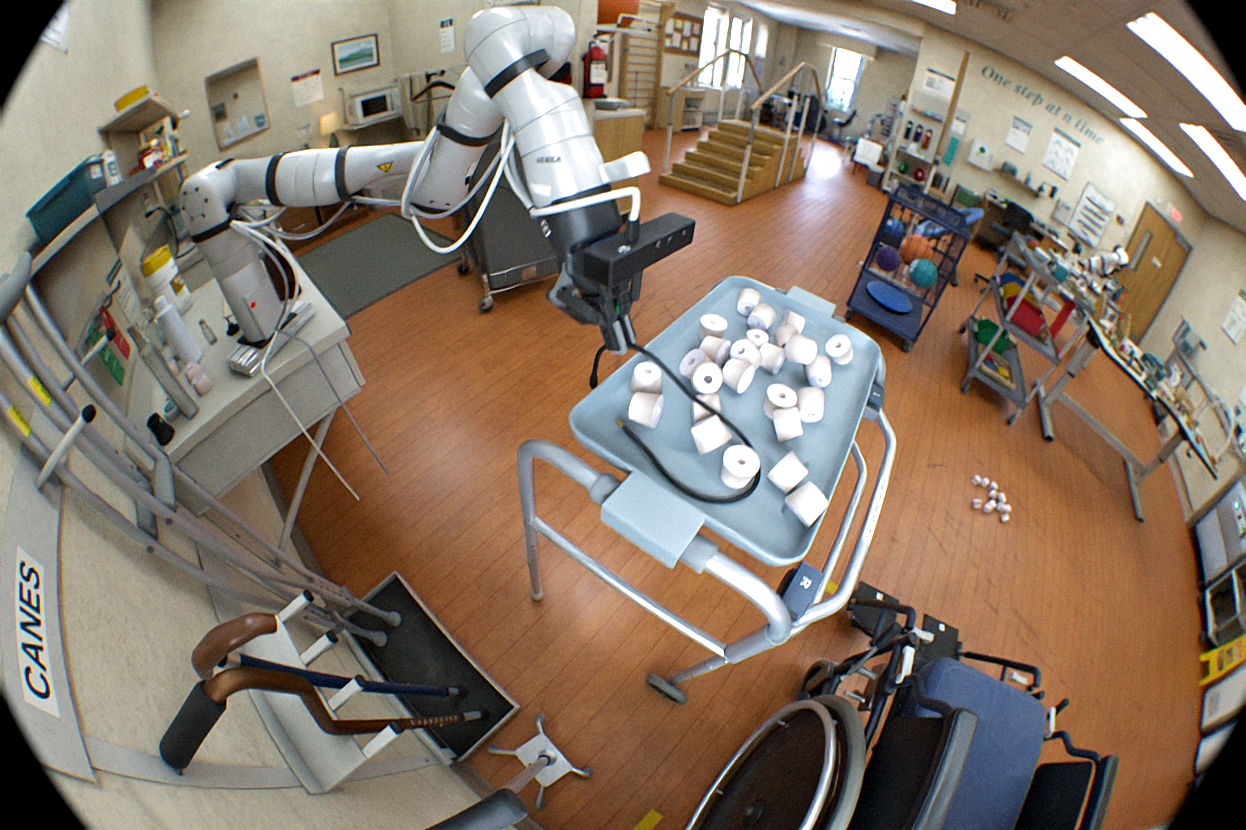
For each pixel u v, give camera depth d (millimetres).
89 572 135
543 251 1978
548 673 951
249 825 115
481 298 2120
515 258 1914
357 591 1031
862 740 440
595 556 1208
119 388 356
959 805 297
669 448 465
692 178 3581
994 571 1133
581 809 689
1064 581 1038
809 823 332
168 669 185
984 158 3469
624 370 524
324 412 687
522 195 370
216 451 496
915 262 1835
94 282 308
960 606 1055
